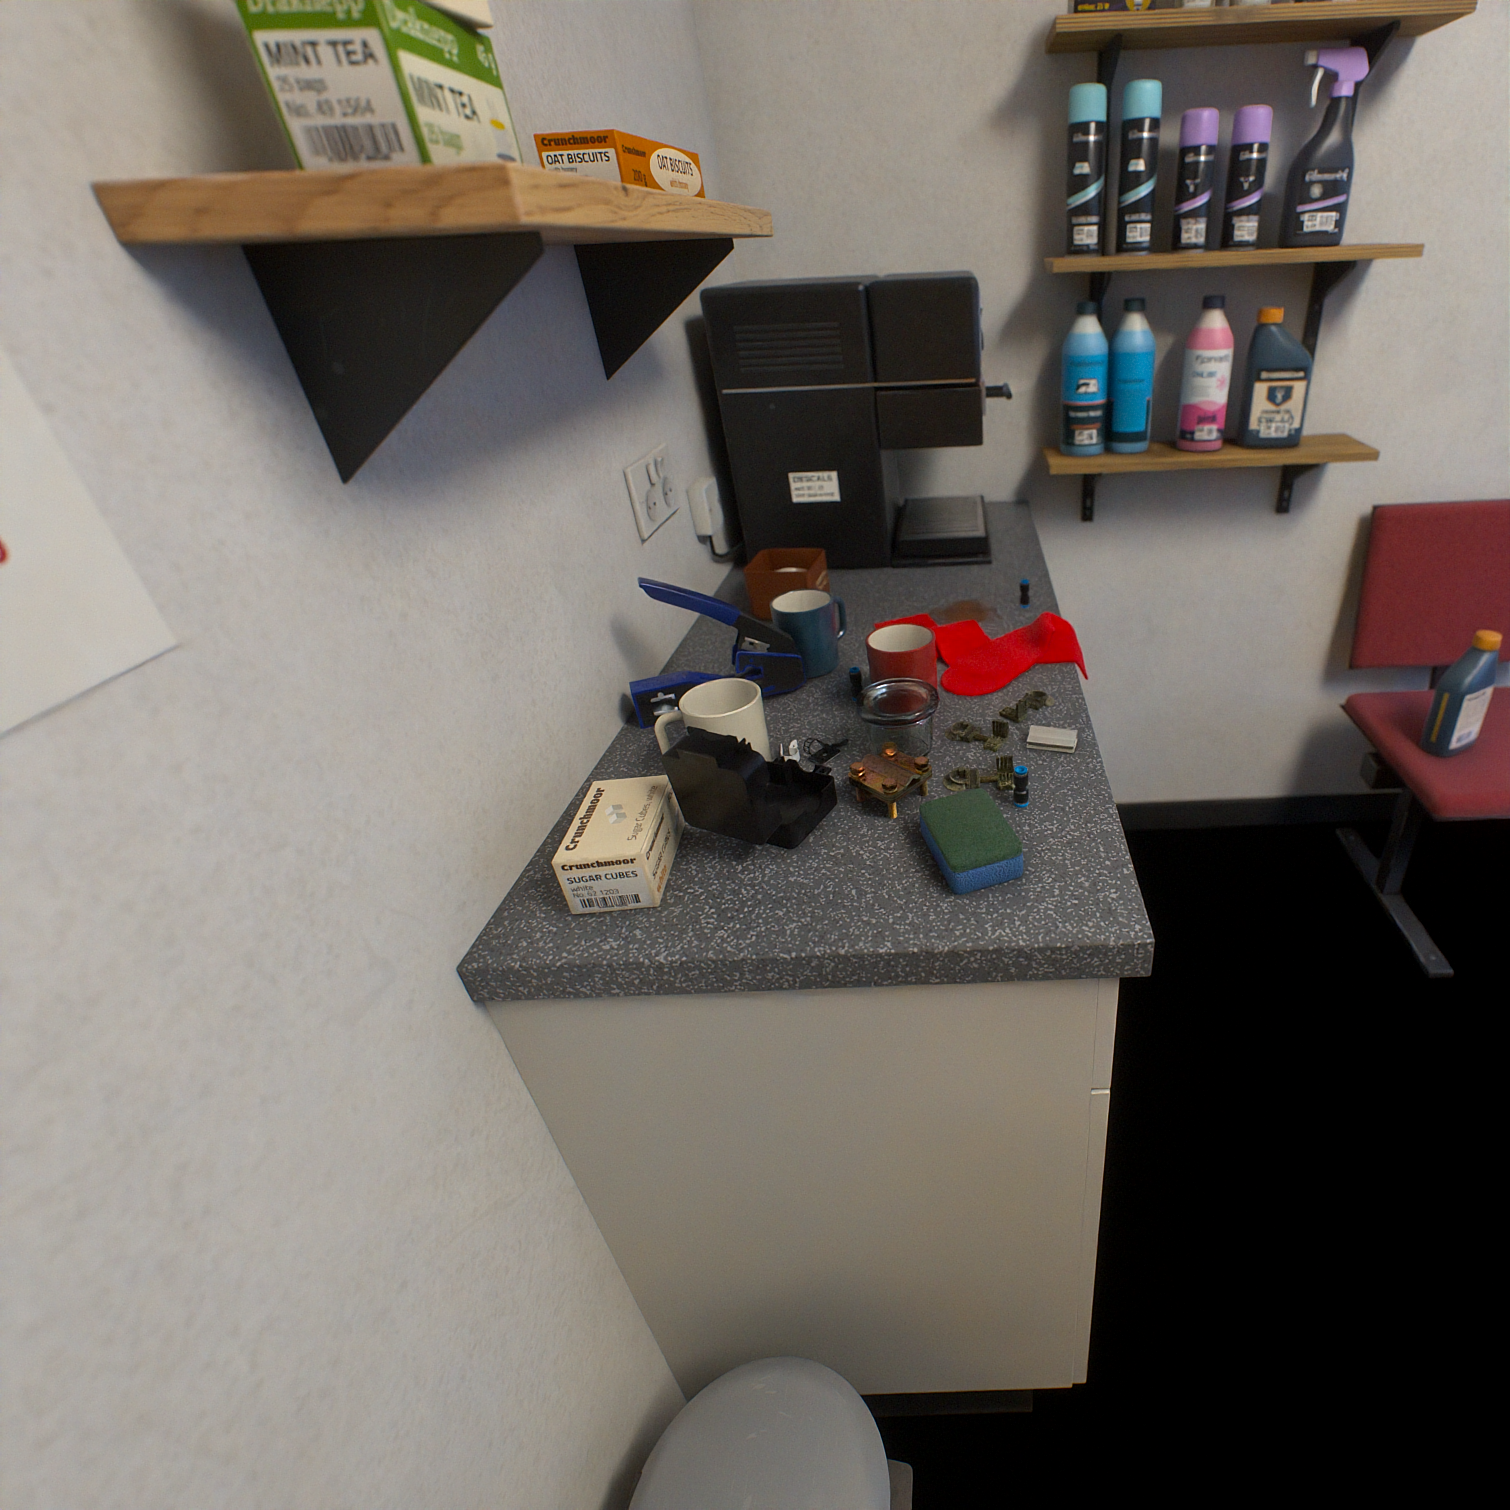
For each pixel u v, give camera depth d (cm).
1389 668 191.4
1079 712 90.5
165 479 40.6
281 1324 45.2
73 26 37.1
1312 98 127.4
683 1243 83.5
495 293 46.7
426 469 60.3
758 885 67.8
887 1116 73.0
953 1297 90.1
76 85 37.2
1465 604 173.6
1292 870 197.9
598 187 46.6
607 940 63.0
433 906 59.1
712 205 68.6
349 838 51.5
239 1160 43.1
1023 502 164.1
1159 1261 123.7
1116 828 72.5
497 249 45.6
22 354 34.6
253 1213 43.8
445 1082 59.7
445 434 62.7
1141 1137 140.8
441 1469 57.6
